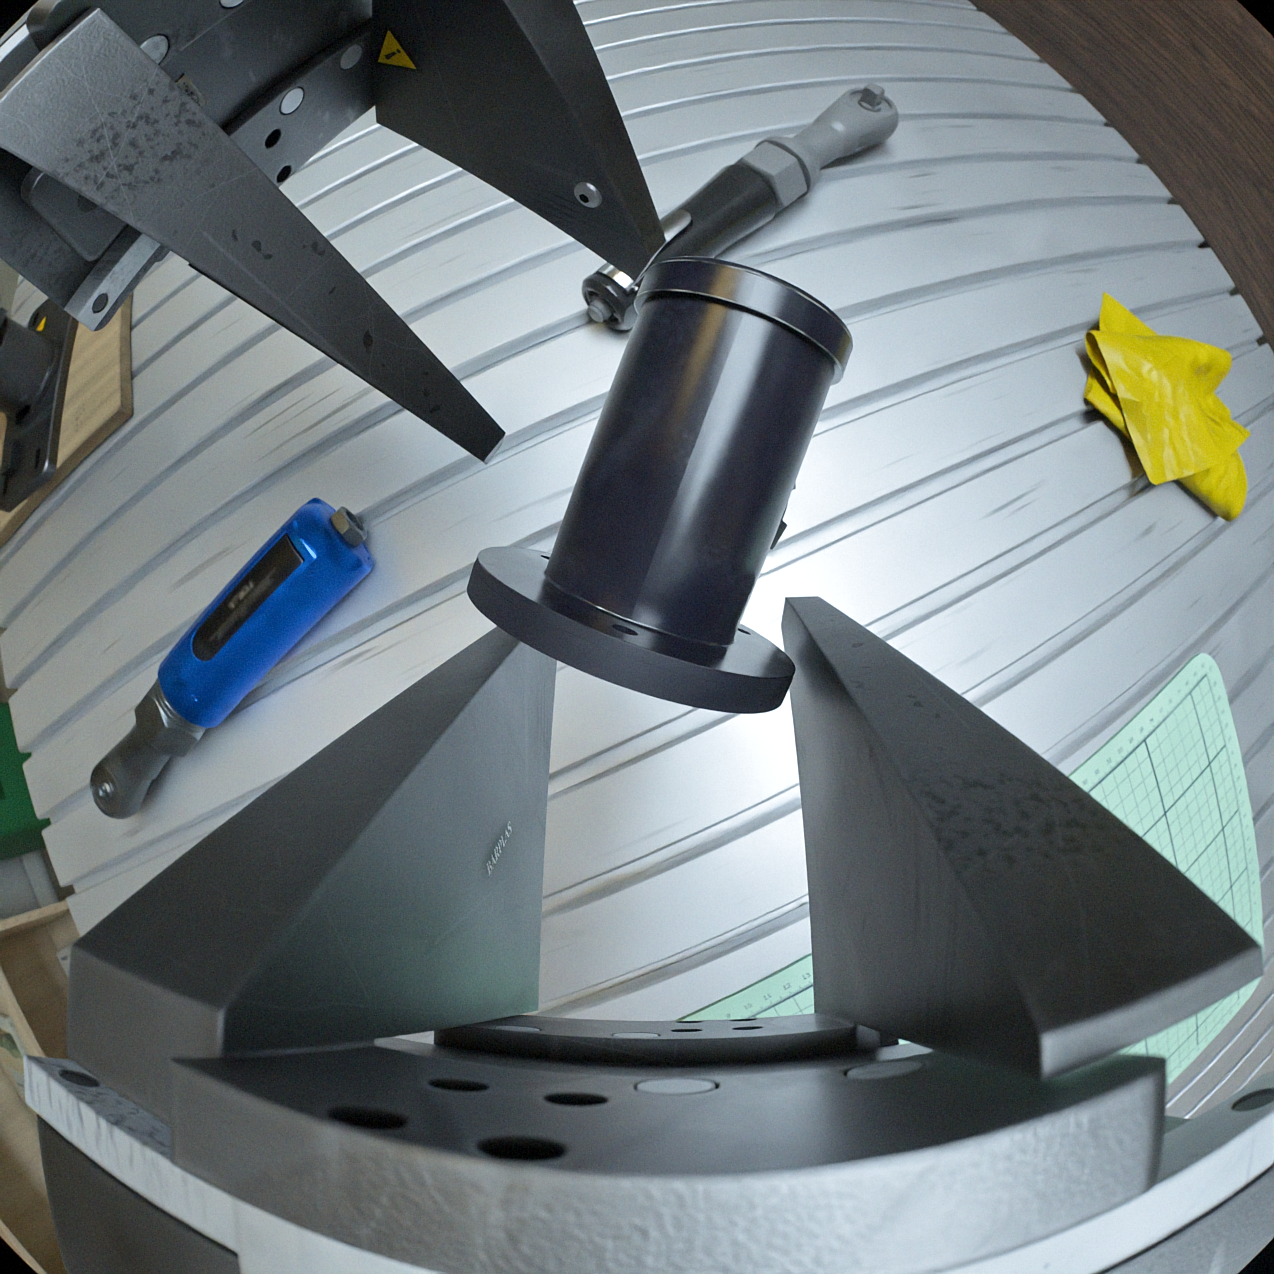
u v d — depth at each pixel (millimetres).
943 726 55
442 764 63
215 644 214
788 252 278
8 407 230
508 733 87
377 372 74
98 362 261
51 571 268
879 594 255
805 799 96
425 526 261
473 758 73
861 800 60
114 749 224
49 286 54
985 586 255
